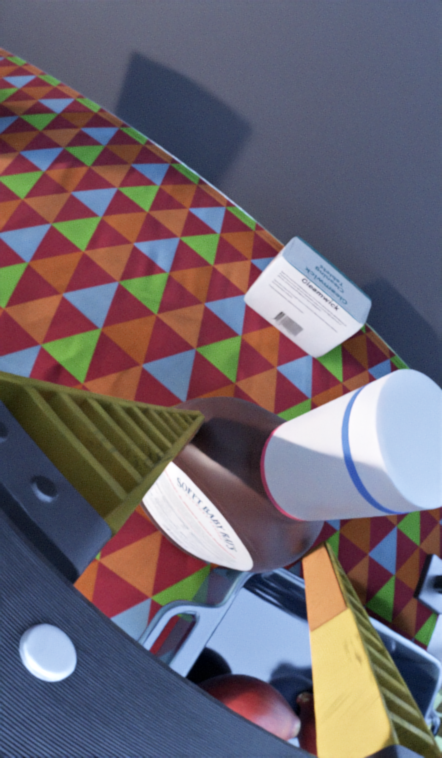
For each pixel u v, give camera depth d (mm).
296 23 258
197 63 338
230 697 188
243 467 146
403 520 391
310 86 305
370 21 225
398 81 258
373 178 347
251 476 141
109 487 65
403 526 388
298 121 342
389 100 276
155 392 322
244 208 463
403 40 224
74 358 301
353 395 102
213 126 395
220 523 168
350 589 134
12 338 283
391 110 283
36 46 394
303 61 287
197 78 353
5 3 340
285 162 387
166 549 276
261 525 147
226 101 362
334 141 339
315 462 105
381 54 245
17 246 313
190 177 452
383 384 91
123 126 442
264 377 378
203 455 159
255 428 158
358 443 90
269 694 194
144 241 379
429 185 317
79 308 319
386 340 488
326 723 75
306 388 397
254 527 149
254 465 140
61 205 351
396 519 387
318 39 262
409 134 291
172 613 192
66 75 420
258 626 270
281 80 314
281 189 416
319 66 284
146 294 355
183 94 377
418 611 354
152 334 342
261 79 323
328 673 92
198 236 414
